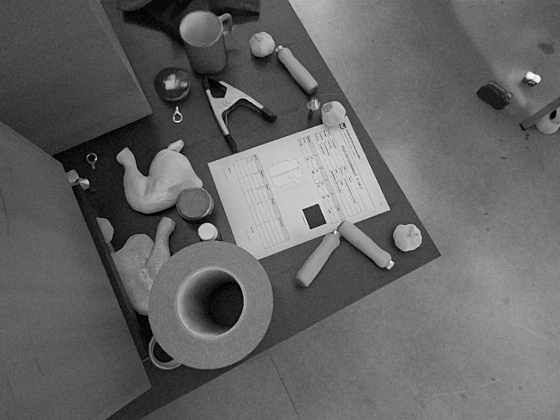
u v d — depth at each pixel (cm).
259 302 46.8
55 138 71.1
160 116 80.3
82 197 63.9
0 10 45.8
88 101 66.4
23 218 42.6
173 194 72.9
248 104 81.3
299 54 85.1
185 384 68.1
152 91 81.6
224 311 71.3
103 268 58.8
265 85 82.9
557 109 160.6
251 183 77.4
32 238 42.4
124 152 75.9
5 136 48.0
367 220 76.5
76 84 61.6
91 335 45.0
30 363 32.5
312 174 78.3
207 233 66.5
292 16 87.4
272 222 75.6
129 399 46.8
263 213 76.0
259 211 76.0
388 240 75.7
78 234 55.6
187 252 47.9
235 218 75.5
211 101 79.1
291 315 71.6
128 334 56.1
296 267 73.8
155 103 81.0
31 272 39.1
